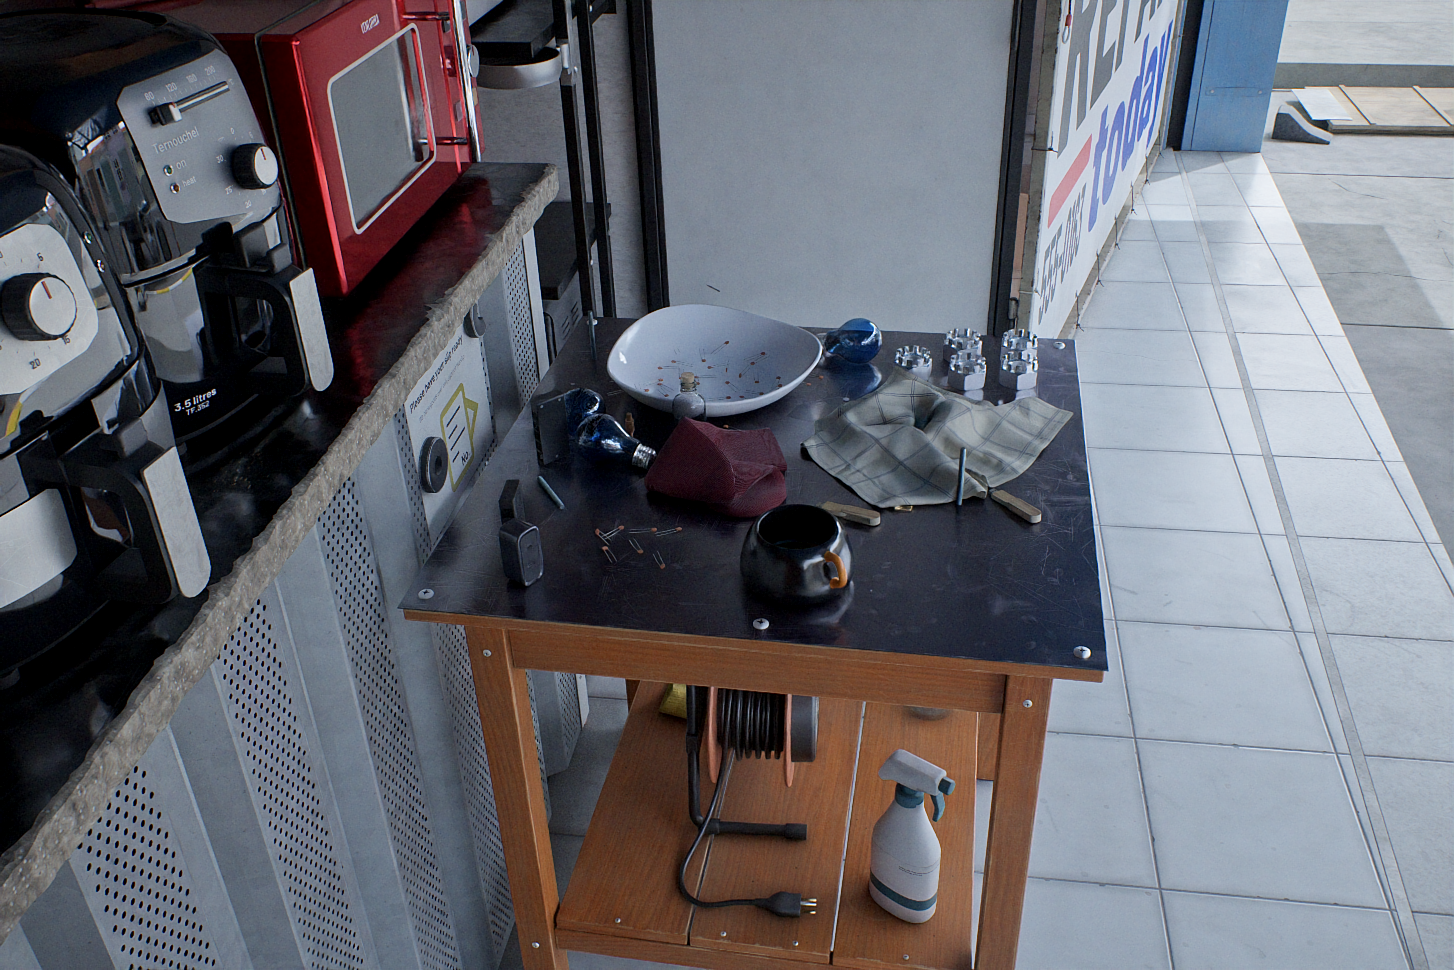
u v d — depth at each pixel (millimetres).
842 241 2830
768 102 2694
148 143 1005
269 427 1168
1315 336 3433
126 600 896
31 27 1066
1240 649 2376
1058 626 1265
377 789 1366
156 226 1022
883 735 1910
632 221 2918
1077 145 2986
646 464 1522
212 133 1064
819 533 1365
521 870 1590
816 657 1347
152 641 912
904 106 2657
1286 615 2455
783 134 2725
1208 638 2406
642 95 2722
